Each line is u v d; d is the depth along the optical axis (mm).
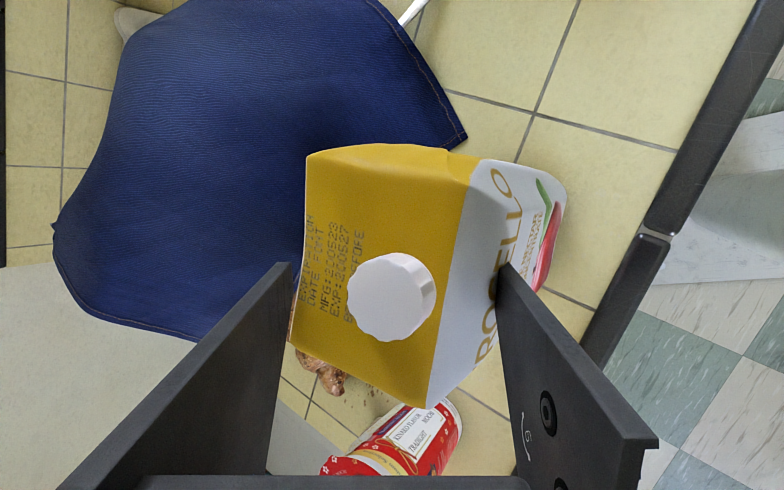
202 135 284
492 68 268
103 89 498
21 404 582
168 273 290
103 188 268
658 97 224
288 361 407
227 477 51
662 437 1041
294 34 279
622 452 50
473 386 304
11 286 512
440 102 288
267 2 286
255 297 94
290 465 983
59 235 288
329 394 383
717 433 978
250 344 87
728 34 206
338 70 290
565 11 242
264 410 96
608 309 246
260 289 98
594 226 248
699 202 810
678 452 1026
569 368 66
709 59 211
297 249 335
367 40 280
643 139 230
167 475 51
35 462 637
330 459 237
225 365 75
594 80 239
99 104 500
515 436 97
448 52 283
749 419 943
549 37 248
